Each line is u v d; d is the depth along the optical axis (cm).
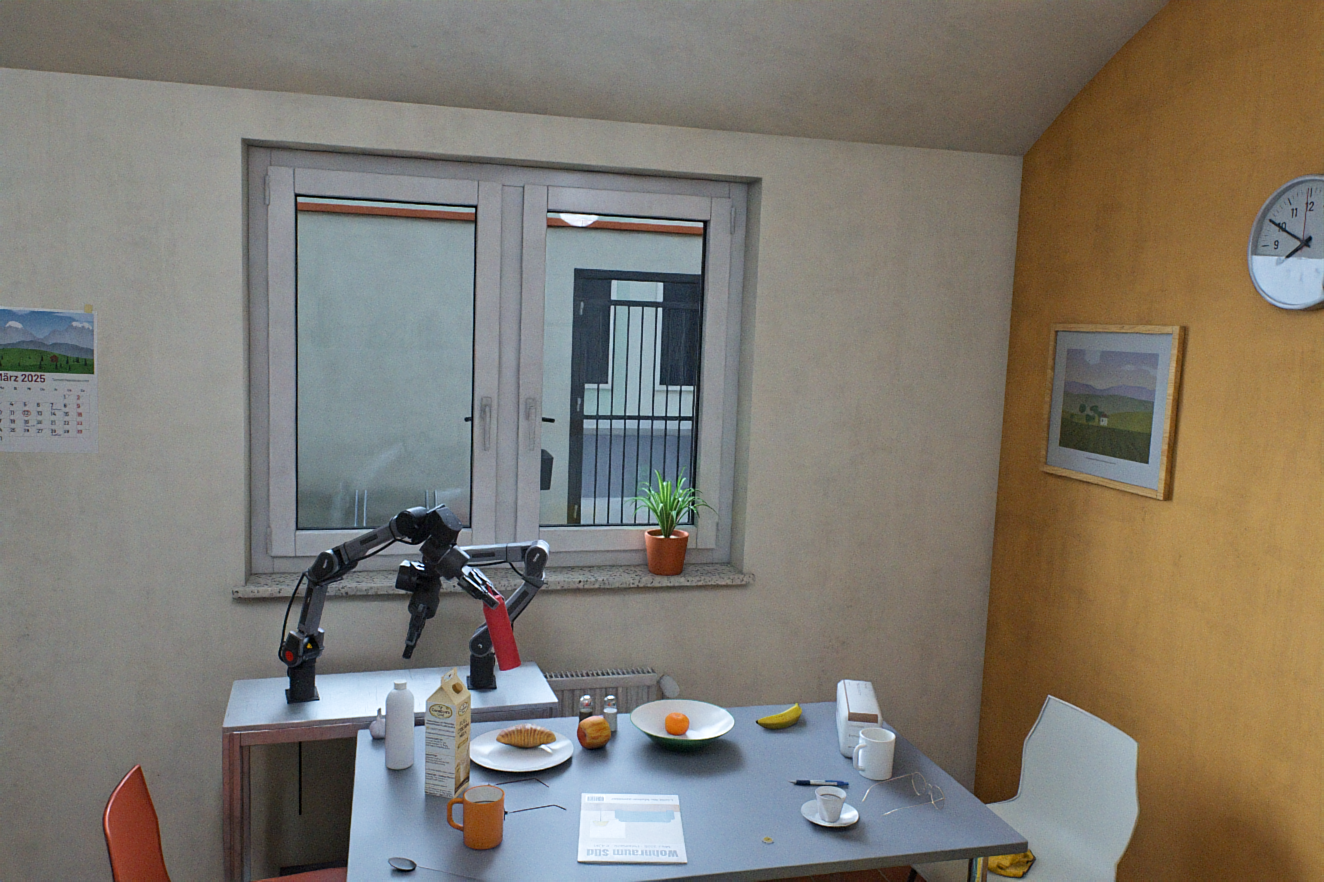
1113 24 282.3
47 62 263.0
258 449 302.2
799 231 321.5
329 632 301.0
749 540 330.2
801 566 335.8
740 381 334.8
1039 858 262.5
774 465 329.1
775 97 300.3
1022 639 335.7
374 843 200.5
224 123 277.5
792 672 339.7
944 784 236.3
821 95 301.4
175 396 282.8
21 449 275.0
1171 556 272.1
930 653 351.8
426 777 221.6
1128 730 287.4
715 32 273.8
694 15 267.2
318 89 280.4
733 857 200.4
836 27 275.6
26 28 252.6
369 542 249.1
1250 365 247.6
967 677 356.6
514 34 268.7
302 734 253.1
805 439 330.6
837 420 332.6
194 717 294.5
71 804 289.2
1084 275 307.1
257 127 279.6
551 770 235.7
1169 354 272.0
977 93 306.9
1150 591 279.5
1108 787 257.4
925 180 329.9
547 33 269.3
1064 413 314.1
